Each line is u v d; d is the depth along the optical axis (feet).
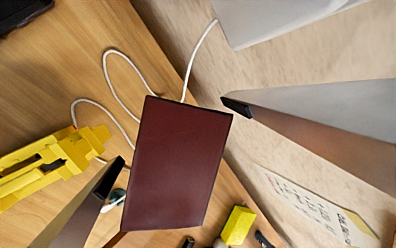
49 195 0.637
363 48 0.247
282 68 0.389
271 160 0.822
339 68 0.292
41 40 0.528
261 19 0.213
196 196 0.262
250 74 0.495
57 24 0.537
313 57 0.315
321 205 0.721
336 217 0.687
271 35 0.221
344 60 0.278
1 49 0.491
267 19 0.207
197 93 0.995
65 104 0.596
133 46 0.657
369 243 0.629
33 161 0.487
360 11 0.222
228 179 1.190
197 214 0.272
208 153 0.252
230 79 0.601
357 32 0.239
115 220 0.788
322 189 0.629
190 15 0.521
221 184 1.168
